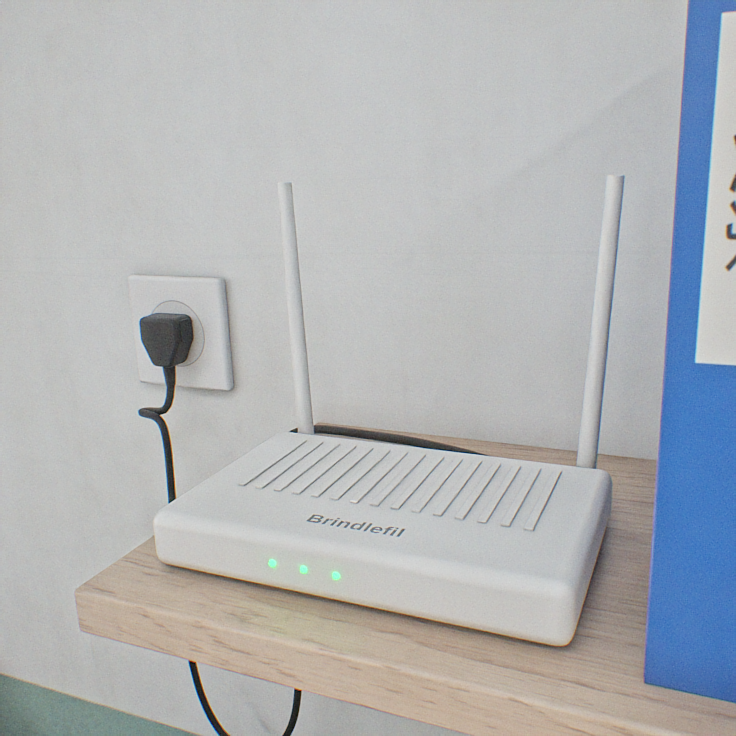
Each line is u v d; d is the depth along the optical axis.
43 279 0.629
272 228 0.533
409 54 0.466
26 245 0.627
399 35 0.466
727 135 0.220
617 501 0.414
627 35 0.418
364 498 0.358
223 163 0.536
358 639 0.303
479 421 0.509
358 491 0.365
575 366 0.474
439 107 0.467
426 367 0.514
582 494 0.354
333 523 0.334
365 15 0.471
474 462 0.392
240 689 0.657
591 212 0.448
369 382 0.534
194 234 0.560
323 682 0.301
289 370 0.557
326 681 0.301
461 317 0.495
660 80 0.417
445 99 0.465
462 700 0.278
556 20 0.430
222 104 0.525
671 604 0.261
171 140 0.548
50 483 0.686
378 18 0.468
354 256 0.514
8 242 0.634
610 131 0.433
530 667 0.283
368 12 0.470
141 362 0.598
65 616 0.724
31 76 0.582
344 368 0.539
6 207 0.625
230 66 0.515
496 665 0.285
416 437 0.494
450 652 0.293
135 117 0.555
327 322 0.535
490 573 0.292
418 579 0.302
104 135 0.569
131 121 0.557
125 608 0.335
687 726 0.252
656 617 0.265
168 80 0.536
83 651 0.726
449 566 0.298
